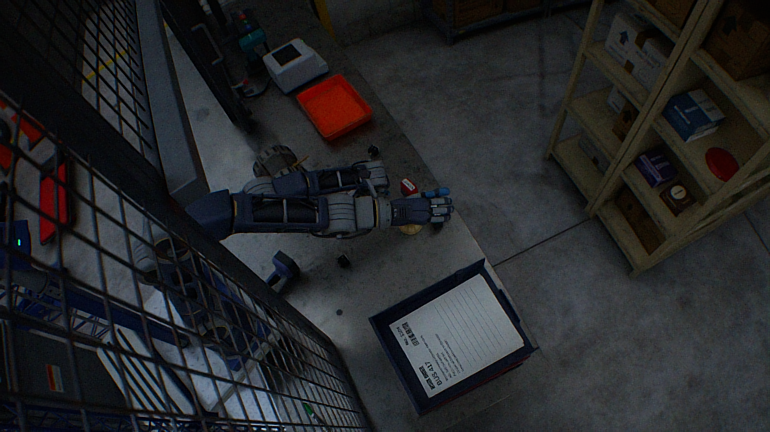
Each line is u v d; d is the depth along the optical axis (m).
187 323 0.879
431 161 2.503
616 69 1.486
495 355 1.032
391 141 1.465
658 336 2.097
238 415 2.087
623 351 2.105
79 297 0.736
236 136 1.568
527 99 2.548
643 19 1.288
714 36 0.943
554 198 2.354
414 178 1.415
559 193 2.359
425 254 1.344
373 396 1.260
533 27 2.724
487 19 2.636
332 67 1.600
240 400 0.463
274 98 1.594
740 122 1.226
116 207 2.768
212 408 1.122
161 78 0.524
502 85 2.598
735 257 2.132
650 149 1.749
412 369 1.051
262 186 0.980
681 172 1.726
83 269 2.678
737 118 1.230
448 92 2.627
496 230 2.348
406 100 2.647
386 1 2.580
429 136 2.551
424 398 1.031
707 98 1.289
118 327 1.155
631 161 1.793
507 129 2.504
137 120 0.495
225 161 1.542
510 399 2.126
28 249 0.533
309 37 1.675
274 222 0.697
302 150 1.503
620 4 2.735
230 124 1.590
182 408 1.068
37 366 1.698
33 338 1.738
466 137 2.520
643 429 1.997
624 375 2.076
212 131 1.596
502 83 2.603
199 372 0.388
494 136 2.500
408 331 1.072
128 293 2.563
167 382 1.091
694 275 2.144
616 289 2.187
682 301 2.121
